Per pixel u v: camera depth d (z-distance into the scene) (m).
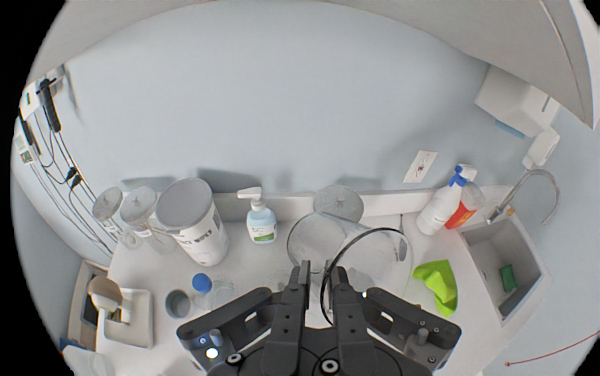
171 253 0.379
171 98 0.254
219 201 0.432
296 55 0.261
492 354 0.246
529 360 0.290
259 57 0.251
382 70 0.297
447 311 0.355
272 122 0.338
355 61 0.281
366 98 0.334
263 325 0.086
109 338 0.141
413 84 0.321
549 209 0.503
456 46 0.243
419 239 0.541
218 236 0.363
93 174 0.285
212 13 0.180
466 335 0.310
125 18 0.090
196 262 0.384
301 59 0.267
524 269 0.537
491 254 0.723
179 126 0.296
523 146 0.522
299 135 0.369
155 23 0.153
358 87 0.316
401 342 0.069
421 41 0.259
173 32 0.178
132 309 0.232
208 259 0.364
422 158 0.463
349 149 0.414
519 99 0.228
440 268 0.466
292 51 0.255
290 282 0.114
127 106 0.227
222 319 0.066
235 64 0.250
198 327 0.056
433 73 0.306
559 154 0.440
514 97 0.239
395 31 0.246
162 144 0.309
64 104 0.127
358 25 0.236
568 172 0.391
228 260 0.411
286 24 0.222
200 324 0.058
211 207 0.324
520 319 0.304
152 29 0.158
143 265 0.326
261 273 0.406
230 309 0.074
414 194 0.550
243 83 0.276
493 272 0.643
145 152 0.308
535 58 0.070
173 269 0.351
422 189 0.565
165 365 0.179
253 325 0.085
